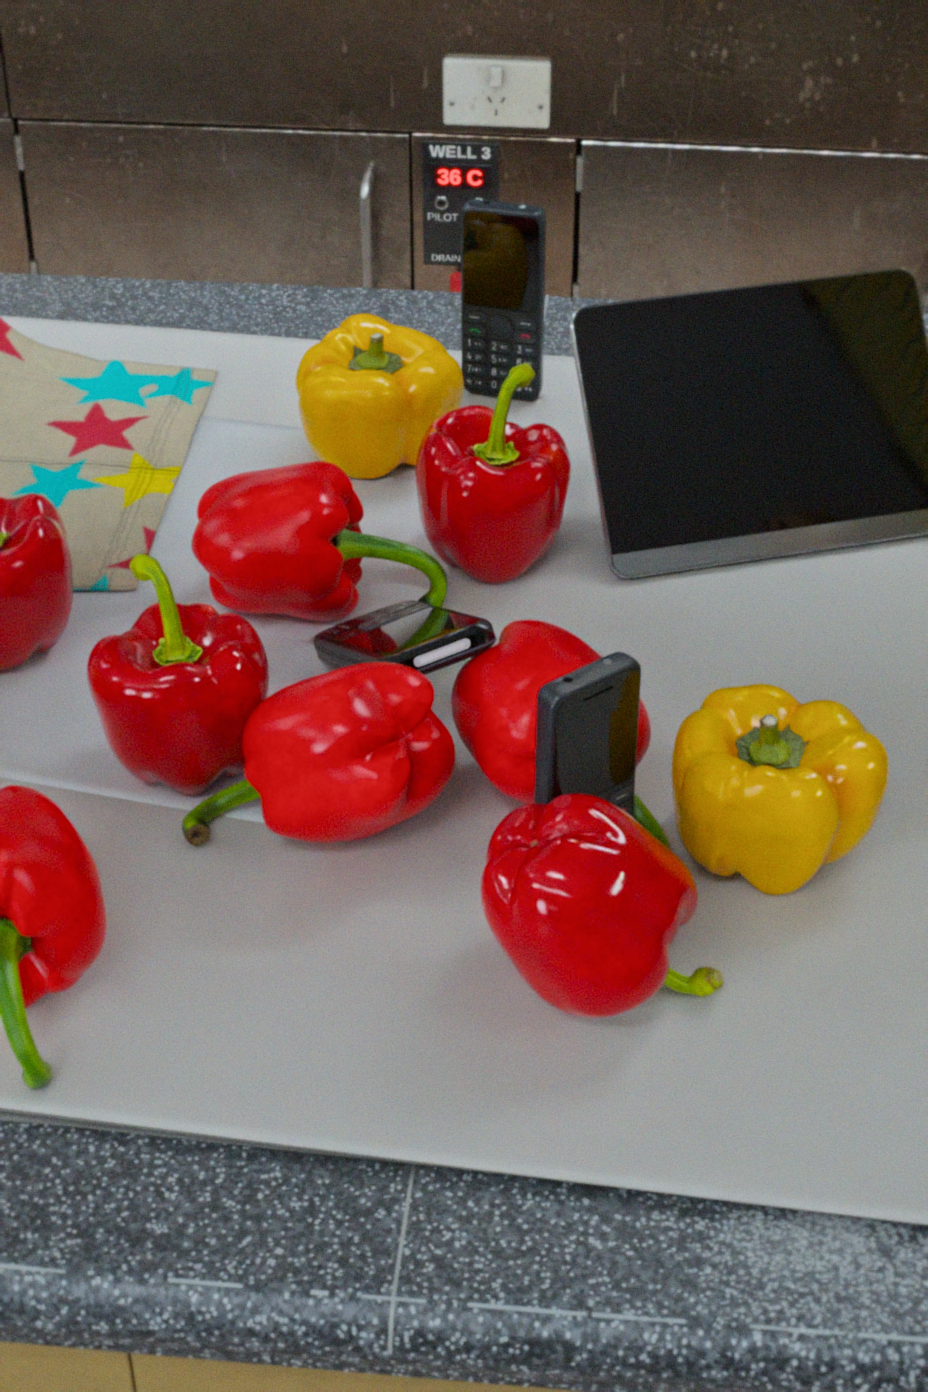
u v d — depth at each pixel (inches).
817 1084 37.46
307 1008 38.89
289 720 40.14
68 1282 34.80
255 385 55.72
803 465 49.66
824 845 39.93
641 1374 34.17
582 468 52.63
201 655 42.67
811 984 39.31
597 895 36.62
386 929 40.43
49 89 100.04
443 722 45.13
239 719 41.98
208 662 41.70
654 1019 38.66
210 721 41.63
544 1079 37.58
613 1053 38.04
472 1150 36.36
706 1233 35.38
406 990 39.22
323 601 46.60
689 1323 34.09
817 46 95.44
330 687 40.21
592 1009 37.45
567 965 37.00
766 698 41.26
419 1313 34.35
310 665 46.62
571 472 52.50
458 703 42.23
